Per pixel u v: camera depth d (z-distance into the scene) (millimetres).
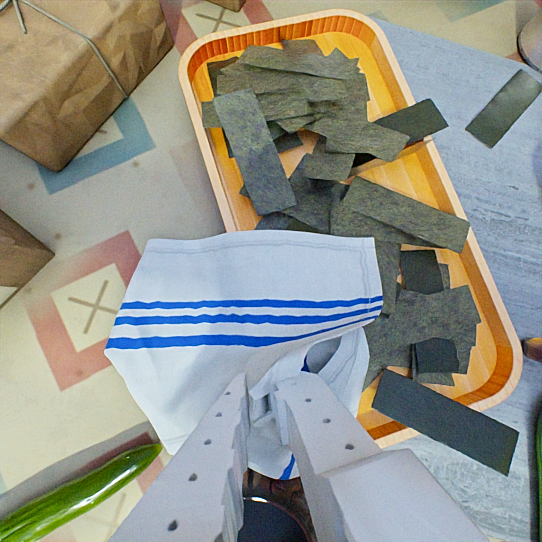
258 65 235
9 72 188
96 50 202
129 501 204
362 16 248
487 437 192
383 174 242
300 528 192
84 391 214
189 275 229
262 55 241
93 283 227
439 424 196
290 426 87
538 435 216
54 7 197
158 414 203
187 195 242
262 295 202
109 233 234
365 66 258
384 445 194
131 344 205
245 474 162
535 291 244
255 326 202
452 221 221
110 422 212
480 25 286
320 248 207
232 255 209
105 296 226
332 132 217
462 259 233
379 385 206
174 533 53
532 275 246
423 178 244
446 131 263
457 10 288
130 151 246
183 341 219
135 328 210
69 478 205
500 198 255
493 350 224
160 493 61
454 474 217
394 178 242
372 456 62
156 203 240
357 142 211
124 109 251
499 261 246
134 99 253
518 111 268
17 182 236
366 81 251
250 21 273
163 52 256
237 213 230
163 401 204
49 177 238
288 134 241
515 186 258
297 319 196
